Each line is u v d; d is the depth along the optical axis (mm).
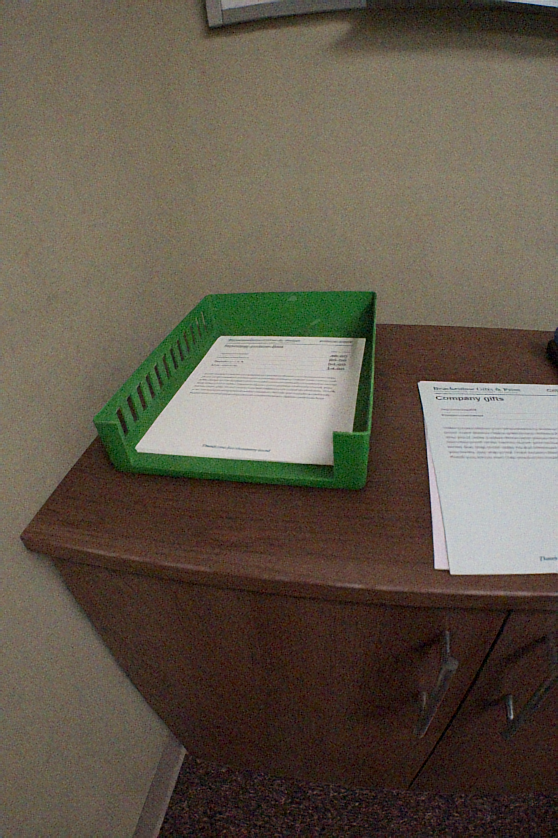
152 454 472
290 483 413
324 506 392
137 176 633
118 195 590
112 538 383
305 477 407
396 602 323
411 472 414
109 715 603
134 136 609
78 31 439
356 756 591
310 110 577
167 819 732
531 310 668
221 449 462
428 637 363
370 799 737
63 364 513
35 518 411
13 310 425
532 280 641
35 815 415
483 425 456
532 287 647
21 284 432
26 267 436
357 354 602
